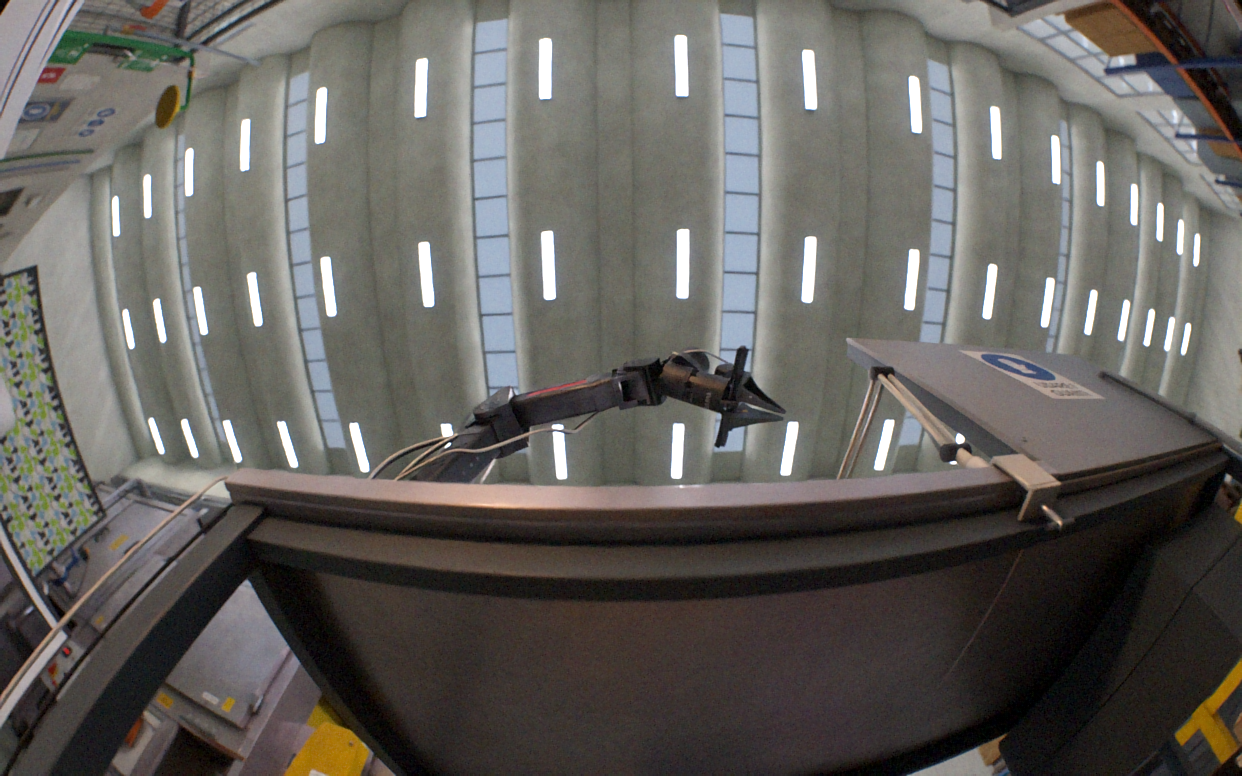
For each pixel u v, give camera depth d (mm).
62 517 897
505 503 305
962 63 4885
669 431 7438
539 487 325
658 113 5593
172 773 678
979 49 4558
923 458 7945
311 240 6210
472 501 306
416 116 5433
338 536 297
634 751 445
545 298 6635
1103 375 602
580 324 6862
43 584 862
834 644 363
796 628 351
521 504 304
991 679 436
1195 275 5351
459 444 627
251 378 7575
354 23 4796
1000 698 474
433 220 6156
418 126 5570
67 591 1030
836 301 6976
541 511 302
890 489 305
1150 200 5011
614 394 747
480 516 305
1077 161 5268
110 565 1446
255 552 283
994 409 454
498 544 303
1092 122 4599
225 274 6617
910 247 6165
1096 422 397
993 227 5887
